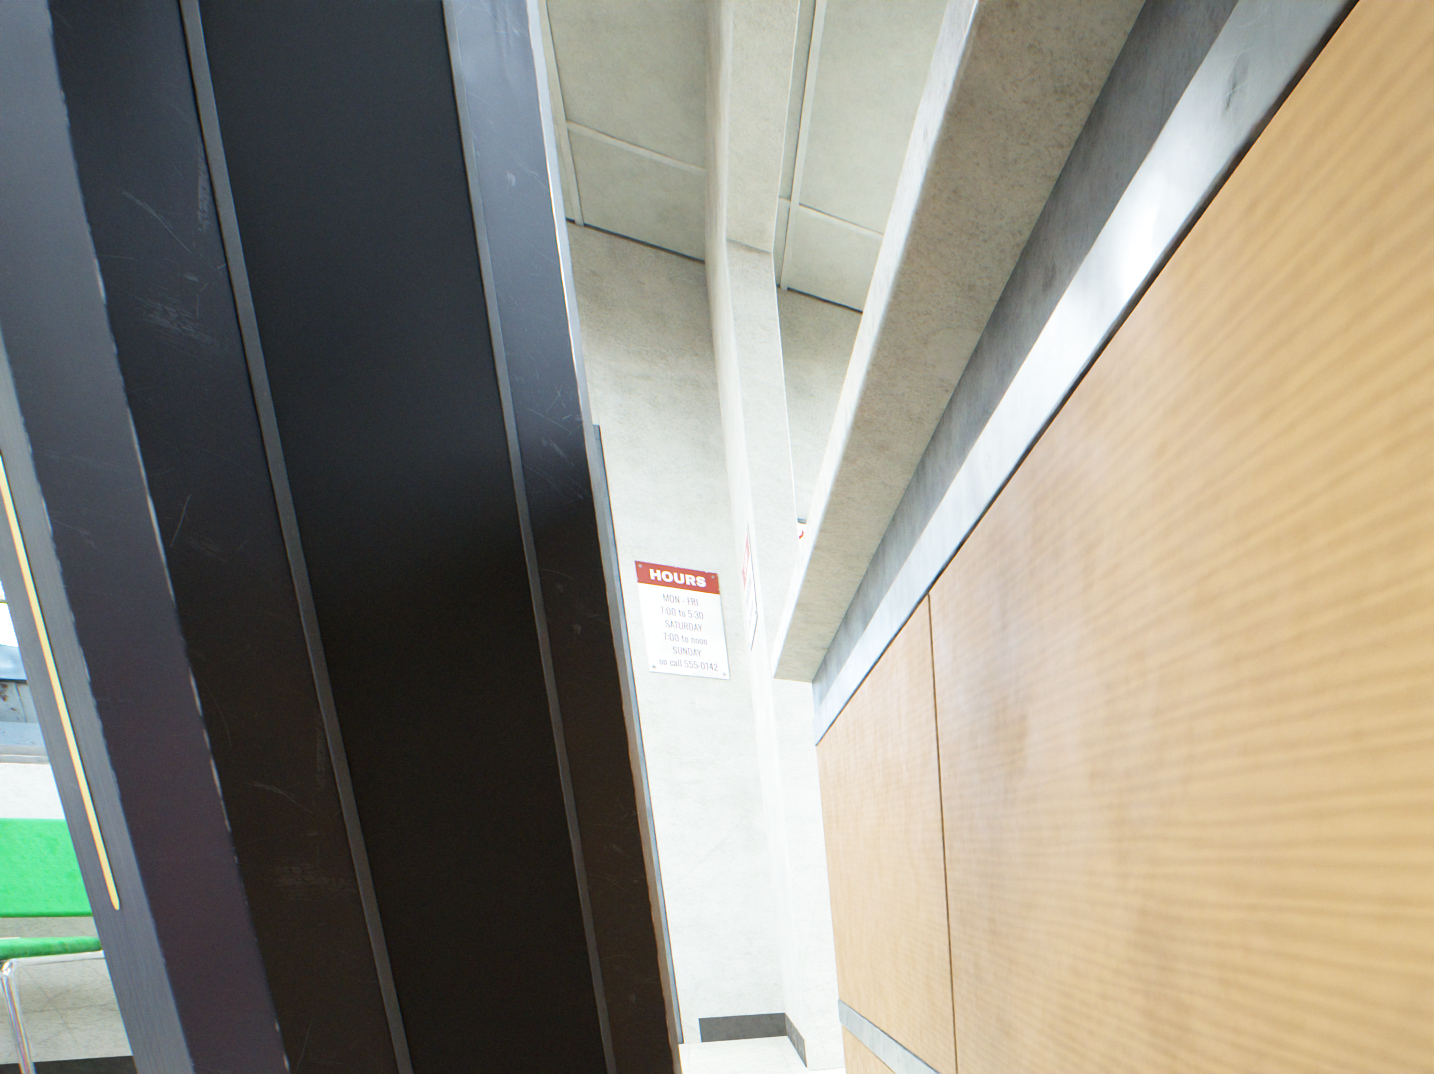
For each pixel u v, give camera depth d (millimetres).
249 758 382
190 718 366
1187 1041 437
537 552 488
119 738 359
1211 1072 419
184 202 348
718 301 2455
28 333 325
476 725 466
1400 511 273
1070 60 404
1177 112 354
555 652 502
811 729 2444
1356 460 288
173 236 346
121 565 348
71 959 2099
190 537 359
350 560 410
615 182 2416
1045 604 540
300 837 401
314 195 386
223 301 362
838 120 2225
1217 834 391
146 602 353
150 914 374
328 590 403
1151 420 402
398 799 435
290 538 388
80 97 319
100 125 325
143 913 377
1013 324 547
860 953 1375
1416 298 258
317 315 391
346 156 395
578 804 522
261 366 374
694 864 3047
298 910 402
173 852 372
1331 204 284
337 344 398
